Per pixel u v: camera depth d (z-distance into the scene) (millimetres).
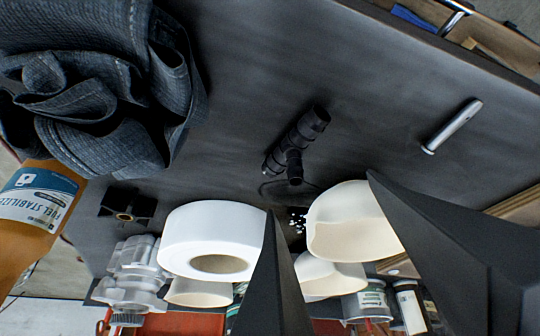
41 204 209
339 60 171
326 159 251
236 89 188
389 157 250
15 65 136
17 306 4066
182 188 288
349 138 229
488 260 70
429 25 721
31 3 105
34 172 218
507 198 312
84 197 301
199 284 426
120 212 279
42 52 133
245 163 255
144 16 114
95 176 159
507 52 794
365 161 254
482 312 81
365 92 191
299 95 193
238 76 180
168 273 380
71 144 144
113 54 143
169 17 148
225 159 249
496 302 73
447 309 105
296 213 336
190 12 147
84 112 151
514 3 896
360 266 377
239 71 177
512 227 75
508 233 74
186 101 155
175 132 163
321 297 571
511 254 69
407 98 196
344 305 575
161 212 331
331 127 218
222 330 1192
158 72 147
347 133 224
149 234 375
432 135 227
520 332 69
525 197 294
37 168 221
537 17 930
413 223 102
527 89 191
